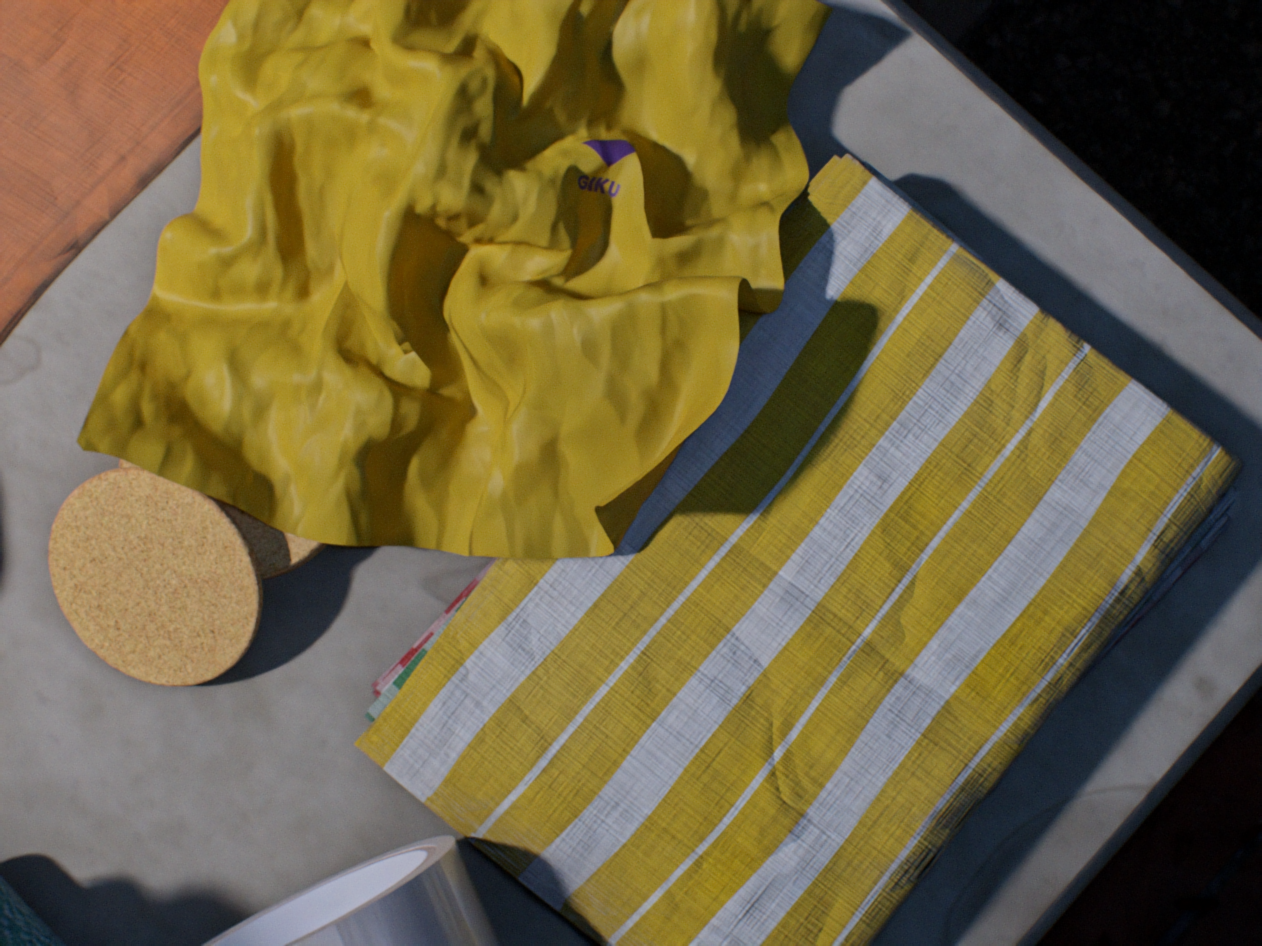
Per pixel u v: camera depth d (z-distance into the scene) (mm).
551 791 434
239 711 471
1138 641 475
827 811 435
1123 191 1290
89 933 467
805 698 436
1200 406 478
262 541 455
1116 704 474
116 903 468
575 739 435
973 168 480
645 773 435
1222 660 475
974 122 480
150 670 464
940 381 440
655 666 435
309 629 472
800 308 440
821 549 437
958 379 440
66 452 473
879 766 436
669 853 434
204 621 454
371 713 450
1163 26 1296
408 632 472
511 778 434
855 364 440
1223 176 1291
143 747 470
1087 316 479
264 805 469
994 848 472
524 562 437
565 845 434
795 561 437
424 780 435
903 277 441
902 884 435
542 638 435
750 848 435
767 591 437
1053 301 479
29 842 468
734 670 436
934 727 436
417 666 439
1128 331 478
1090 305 479
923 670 437
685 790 435
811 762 435
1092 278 479
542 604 436
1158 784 474
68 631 471
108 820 469
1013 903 471
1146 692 474
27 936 442
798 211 442
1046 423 439
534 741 435
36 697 470
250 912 468
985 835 472
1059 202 480
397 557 473
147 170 476
